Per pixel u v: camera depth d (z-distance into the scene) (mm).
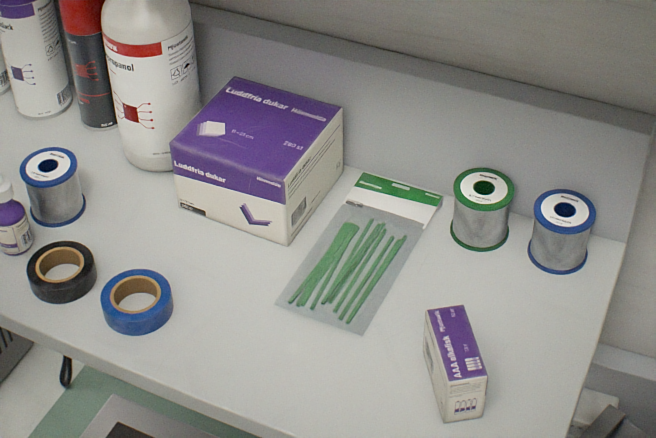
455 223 916
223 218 933
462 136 929
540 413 760
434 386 774
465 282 878
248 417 759
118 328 822
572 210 883
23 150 1024
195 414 1158
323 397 775
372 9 937
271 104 958
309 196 932
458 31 910
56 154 936
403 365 802
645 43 837
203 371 795
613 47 853
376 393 778
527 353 811
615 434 943
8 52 1022
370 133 974
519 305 855
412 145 960
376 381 788
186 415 1157
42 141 1037
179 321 839
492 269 891
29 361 1219
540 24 871
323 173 950
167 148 978
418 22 923
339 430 749
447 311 781
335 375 793
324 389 782
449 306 785
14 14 990
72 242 888
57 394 1178
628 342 1030
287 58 966
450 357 743
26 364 1214
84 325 832
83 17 972
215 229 932
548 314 846
